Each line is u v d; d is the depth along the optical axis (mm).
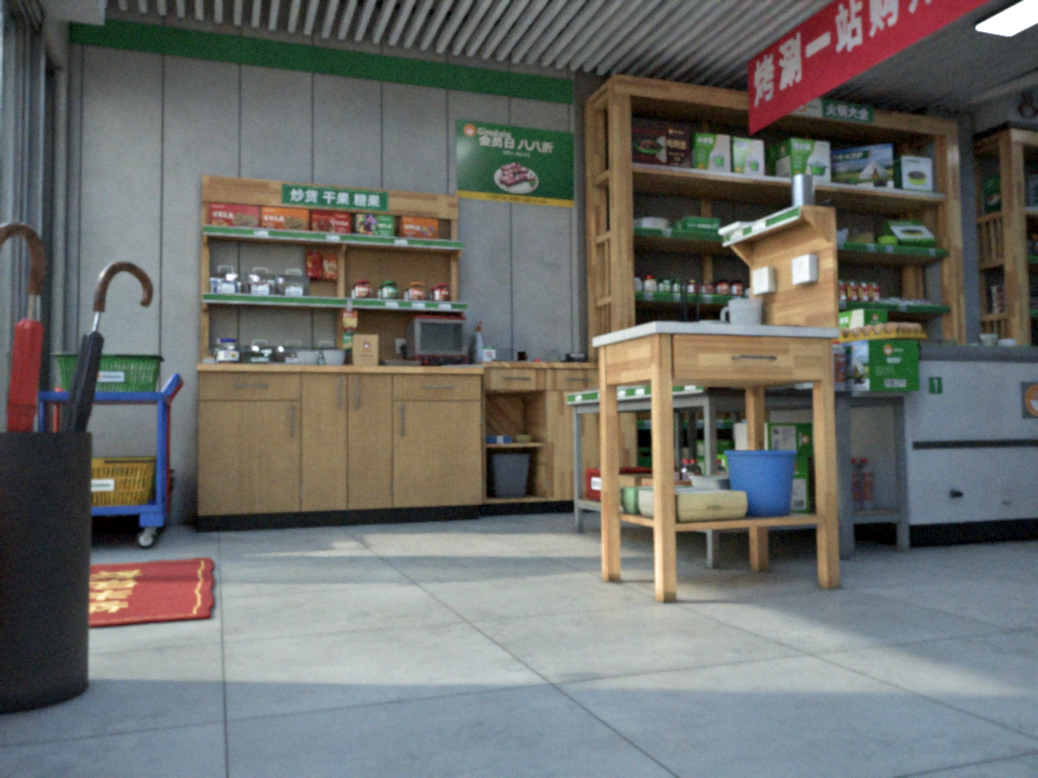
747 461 2695
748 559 3283
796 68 5079
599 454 5263
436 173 5411
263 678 1755
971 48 5494
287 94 5137
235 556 3525
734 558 3312
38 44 3690
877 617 2253
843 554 3247
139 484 4137
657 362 2510
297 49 5162
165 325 4845
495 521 4787
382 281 5231
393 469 4682
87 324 4716
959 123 6607
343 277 5125
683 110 5837
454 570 3102
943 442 3569
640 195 5875
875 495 3686
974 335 6538
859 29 4582
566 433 5200
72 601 1636
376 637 2097
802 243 2850
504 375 5092
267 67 5107
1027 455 3725
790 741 1367
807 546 3625
